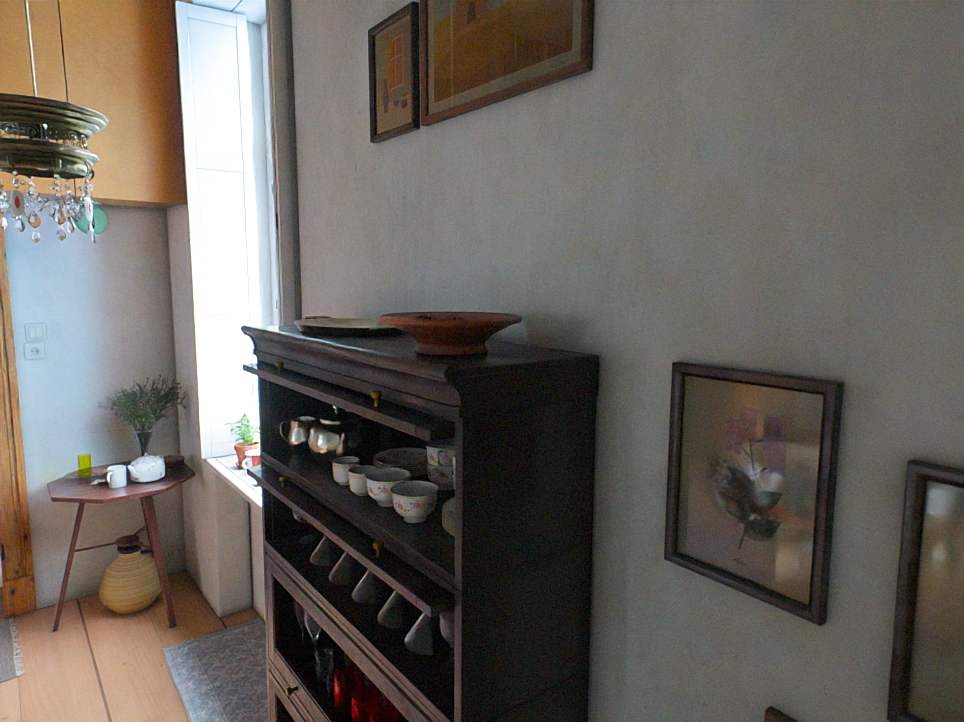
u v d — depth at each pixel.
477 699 1.012
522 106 1.222
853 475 0.795
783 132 0.832
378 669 1.216
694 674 1.004
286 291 2.154
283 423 1.703
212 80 3.011
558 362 1.039
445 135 1.430
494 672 1.029
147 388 3.688
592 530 1.143
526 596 1.056
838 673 0.829
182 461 3.527
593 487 1.132
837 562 0.818
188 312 3.424
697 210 0.939
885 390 0.759
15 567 3.383
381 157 1.665
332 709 1.544
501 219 1.296
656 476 1.033
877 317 0.760
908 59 0.719
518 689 1.067
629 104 1.023
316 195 2.007
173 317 3.713
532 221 1.223
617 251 1.063
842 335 0.793
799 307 0.831
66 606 3.485
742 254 0.888
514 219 1.264
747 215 0.879
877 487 0.774
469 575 0.974
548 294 1.202
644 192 1.011
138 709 2.667
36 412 3.380
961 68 0.683
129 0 3.038
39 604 3.484
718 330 0.926
